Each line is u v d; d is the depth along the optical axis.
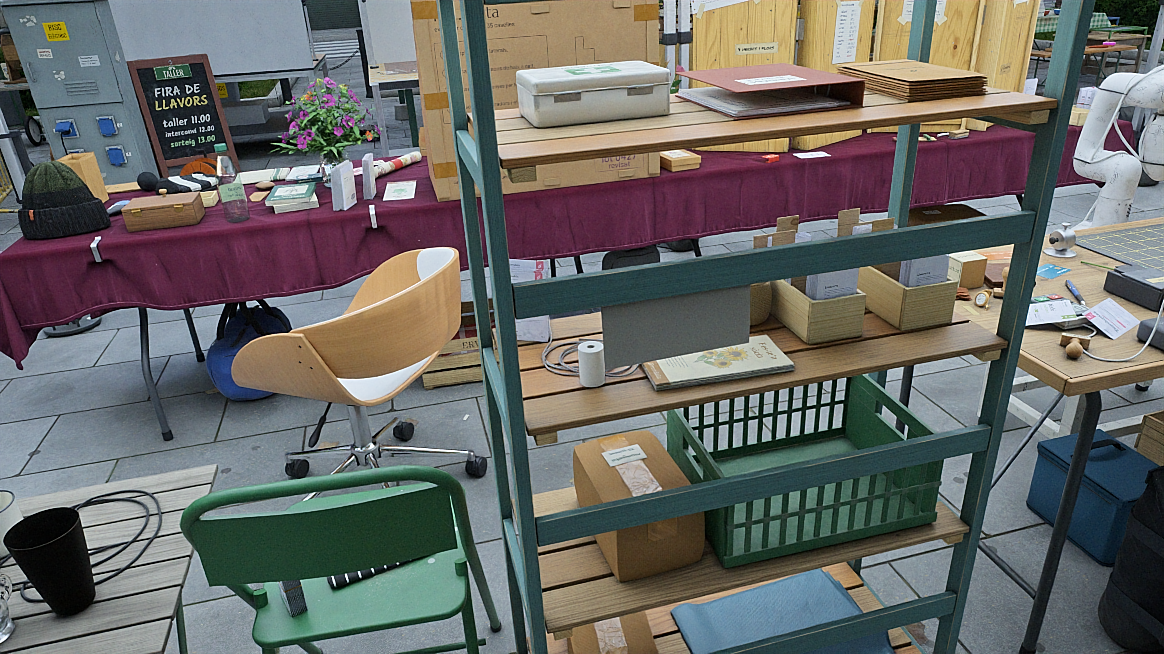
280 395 2.916
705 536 1.350
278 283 2.424
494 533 2.143
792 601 1.678
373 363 1.810
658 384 1.096
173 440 2.664
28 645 1.069
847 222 1.373
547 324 1.250
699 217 2.727
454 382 2.907
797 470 1.178
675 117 1.046
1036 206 1.095
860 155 2.822
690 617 1.632
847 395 1.558
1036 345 1.419
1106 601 1.700
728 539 1.246
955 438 1.238
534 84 0.995
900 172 1.377
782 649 1.340
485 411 2.736
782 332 1.249
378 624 1.265
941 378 2.788
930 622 1.786
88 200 2.368
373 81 4.633
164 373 3.130
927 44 1.278
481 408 2.756
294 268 2.431
